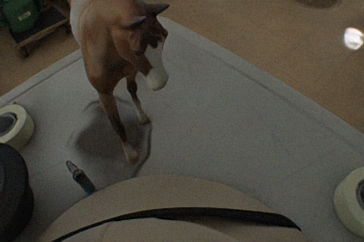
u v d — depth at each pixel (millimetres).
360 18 1708
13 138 228
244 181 206
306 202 190
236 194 182
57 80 304
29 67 1548
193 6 1872
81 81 299
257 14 1754
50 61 1564
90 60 156
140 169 220
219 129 242
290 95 263
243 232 149
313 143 224
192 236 84
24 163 185
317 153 217
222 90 273
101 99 179
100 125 253
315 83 1283
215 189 183
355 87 1248
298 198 192
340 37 1546
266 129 238
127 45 115
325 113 244
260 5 1842
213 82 282
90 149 236
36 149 240
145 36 107
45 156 234
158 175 201
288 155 218
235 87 275
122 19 107
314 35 1565
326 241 168
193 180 192
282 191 198
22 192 167
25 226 188
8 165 179
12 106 254
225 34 1605
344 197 170
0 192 162
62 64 325
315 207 186
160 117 255
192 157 225
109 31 127
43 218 195
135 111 263
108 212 164
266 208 175
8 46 1756
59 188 212
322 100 1205
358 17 1718
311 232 174
